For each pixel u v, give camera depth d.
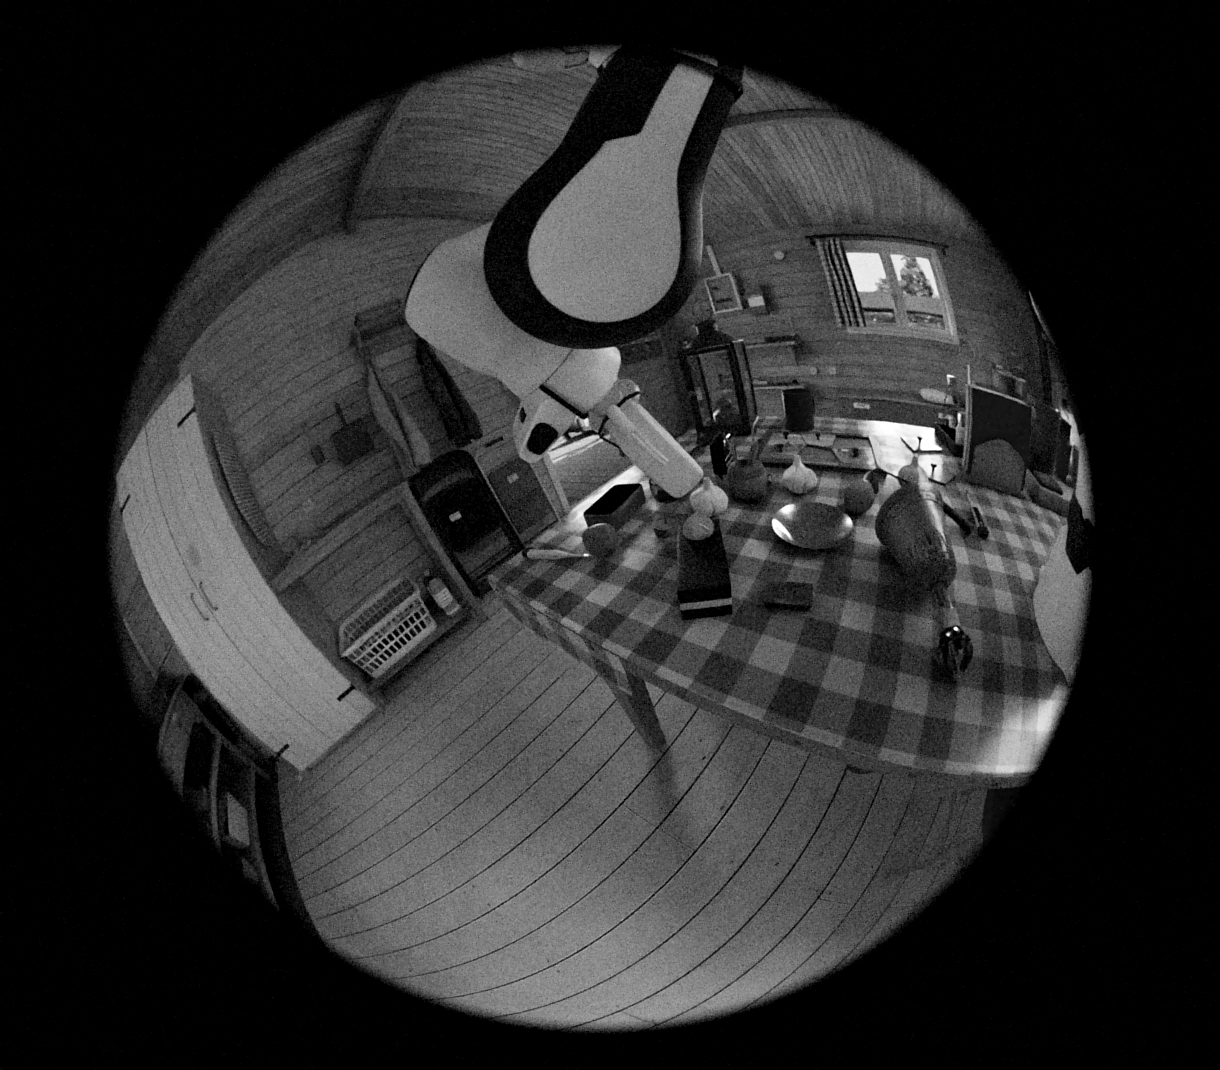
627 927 0.320
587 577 0.419
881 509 0.232
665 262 0.090
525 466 2.146
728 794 0.615
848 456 0.445
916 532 0.185
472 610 1.599
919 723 0.112
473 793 0.793
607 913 0.373
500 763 0.892
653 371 3.040
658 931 0.291
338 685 1.019
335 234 0.719
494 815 0.709
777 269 1.778
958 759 0.062
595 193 0.063
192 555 0.436
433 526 1.664
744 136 0.448
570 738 0.934
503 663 1.339
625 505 0.508
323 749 0.907
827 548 0.307
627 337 0.131
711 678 0.237
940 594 0.153
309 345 0.976
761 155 0.588
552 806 0.721
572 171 0.055
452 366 1.674
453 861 0.541
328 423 1.214
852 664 0.187
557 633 0.392
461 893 0.427
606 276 0.091
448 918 0.320
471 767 0.890
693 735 0.819
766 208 1.202
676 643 0.283
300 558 0.908
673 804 0.644
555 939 0.293
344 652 1.107
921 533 0.179
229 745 0.513
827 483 0.416
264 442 0.933
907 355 1.402
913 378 1.474
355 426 1.295
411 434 1.404
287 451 1.060
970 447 0.237
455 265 0.132
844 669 0.188
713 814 0.578
